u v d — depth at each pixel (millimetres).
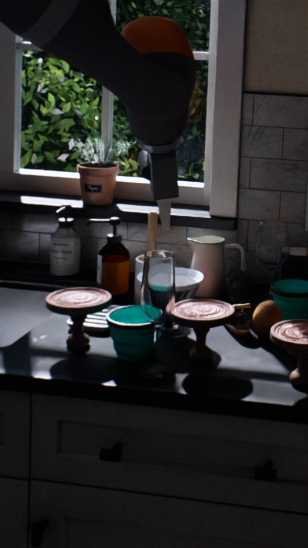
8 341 1889
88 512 1370
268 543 1330
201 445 1338
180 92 1225
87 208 1939
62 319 1610
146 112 1226
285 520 1322
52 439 1366
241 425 1318
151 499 1352
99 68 1175
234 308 1579
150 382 1338
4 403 1373
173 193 1370
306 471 1317
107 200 1973
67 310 1414
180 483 1342
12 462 1382
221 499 1334
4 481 1386
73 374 1353
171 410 1332
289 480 1322
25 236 1991
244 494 1328
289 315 1630
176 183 1361
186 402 1303
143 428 1342
